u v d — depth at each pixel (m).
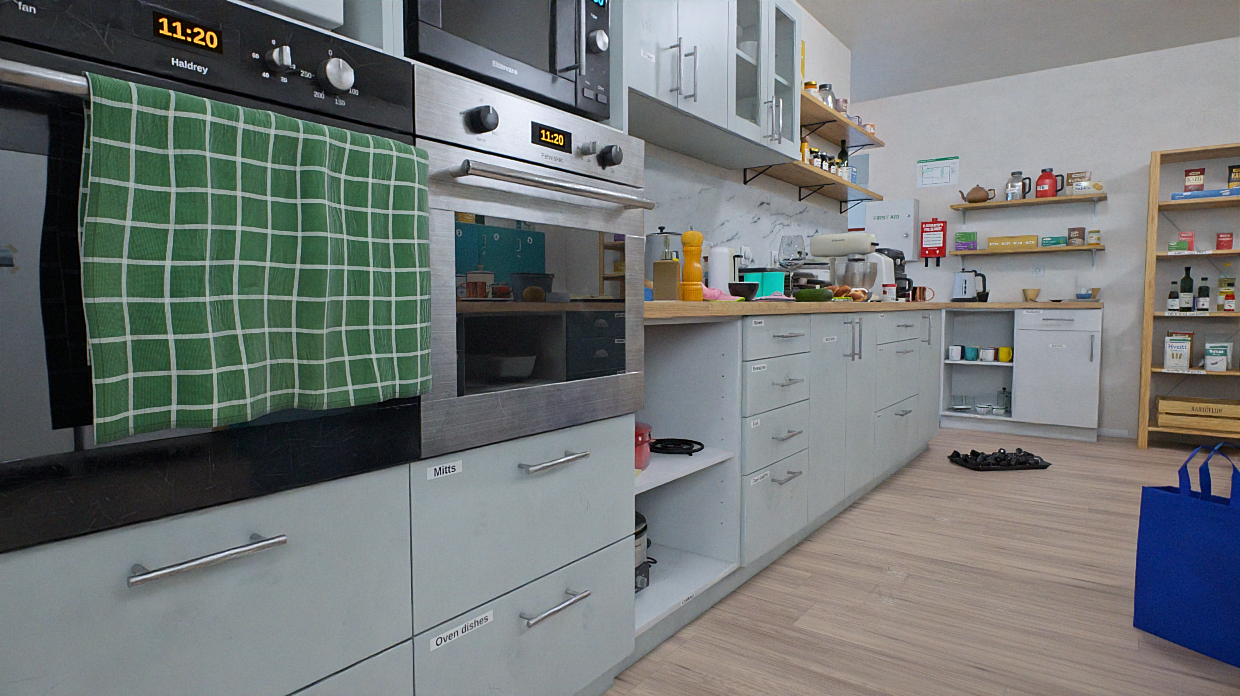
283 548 0.897
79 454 0.697
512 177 1.087
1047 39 4.191
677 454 1.992
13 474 0.656
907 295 4.134
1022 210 4.861
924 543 2.565
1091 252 4.635
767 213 3.446
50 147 0.669
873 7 3.736
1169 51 4.343
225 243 0.743
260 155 0.770
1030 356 4.553
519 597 1.257
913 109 5.255
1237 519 1.691
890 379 3.272
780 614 1.981
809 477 2.464
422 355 0.949
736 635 1.856
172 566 0.756
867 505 3.047
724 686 1.609
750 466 2.068
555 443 1.321
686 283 1.849
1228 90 4.188
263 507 0.875
